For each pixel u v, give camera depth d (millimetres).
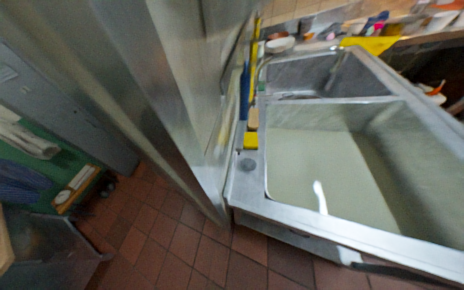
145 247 1183
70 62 82
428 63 1184
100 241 1354
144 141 143
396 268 472
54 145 1317
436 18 729
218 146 287
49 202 1432
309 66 1019
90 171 1535
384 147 572
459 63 989
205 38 156
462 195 344
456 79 998
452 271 248
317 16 1267
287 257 864
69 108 1128
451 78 1027
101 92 96
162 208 1385
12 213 1050
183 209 1307
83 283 981
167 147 125
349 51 874
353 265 652
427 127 437
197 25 133
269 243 939
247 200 468
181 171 173
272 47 1207
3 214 932
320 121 726
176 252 1083
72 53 74
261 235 984
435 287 380
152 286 983
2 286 627
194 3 122
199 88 155
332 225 356
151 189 1594
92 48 63
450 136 396
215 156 270
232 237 1034
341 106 629
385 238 310
